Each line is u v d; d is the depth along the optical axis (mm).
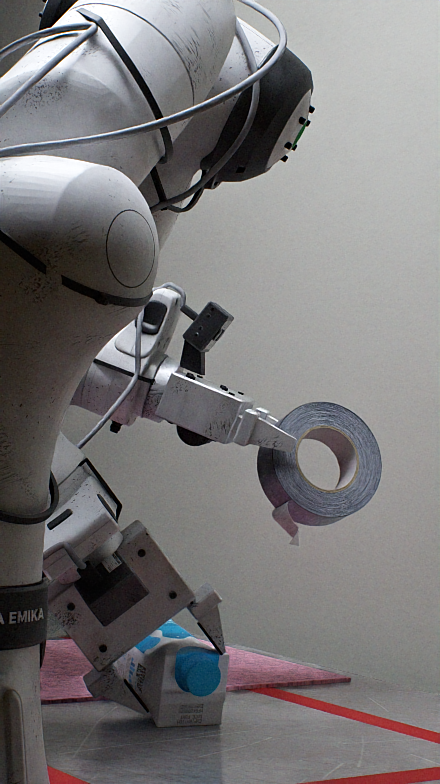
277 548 1719
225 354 1821
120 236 808
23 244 798
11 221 802
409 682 1536
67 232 793
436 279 1537
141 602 1154
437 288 1535
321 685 1411
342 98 1672
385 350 1592
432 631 1513
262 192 1779
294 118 1110
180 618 1865
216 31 1007
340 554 1632
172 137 984
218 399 1318
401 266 1580
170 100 962
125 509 1979
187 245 1898
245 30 1111
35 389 837
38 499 869
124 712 1228
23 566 859
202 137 1112
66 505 1109
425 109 1564
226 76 1090
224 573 1798
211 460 1831
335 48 1686
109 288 809
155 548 1153
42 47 947
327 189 1684
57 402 857
